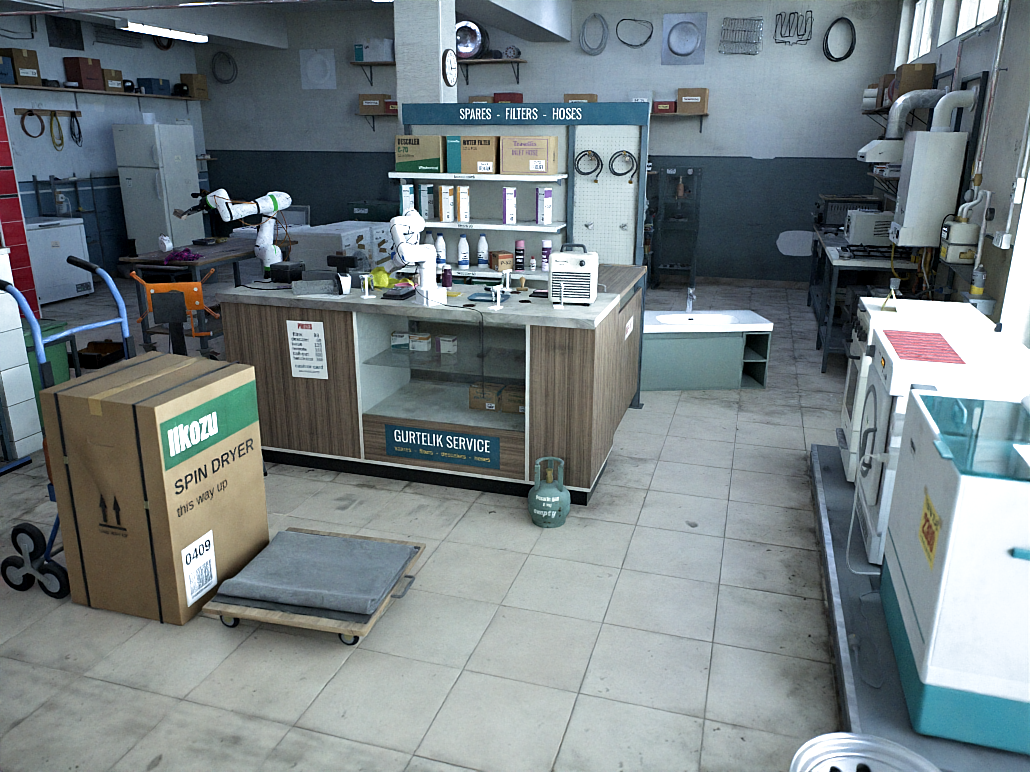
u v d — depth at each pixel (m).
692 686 2.576
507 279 4.127
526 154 5.002
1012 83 4.106
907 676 2.324
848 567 3.036
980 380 2.797
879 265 5.700
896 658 2.491
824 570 3.246
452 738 2.345
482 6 6.971
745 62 8.952
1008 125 4.107
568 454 3.751
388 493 3.956
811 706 2.488
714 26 8.939
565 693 2.539
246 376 3.067
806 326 7.565
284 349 4.047
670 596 3.081
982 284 4.130
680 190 9.169
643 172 5.063
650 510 3.794
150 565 2.820
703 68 9.095
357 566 3.001
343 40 10.233
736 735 2.365
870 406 3.222
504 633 2.844
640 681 2.598
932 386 2.749
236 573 3.150
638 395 5.216
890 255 5.967
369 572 2.961
